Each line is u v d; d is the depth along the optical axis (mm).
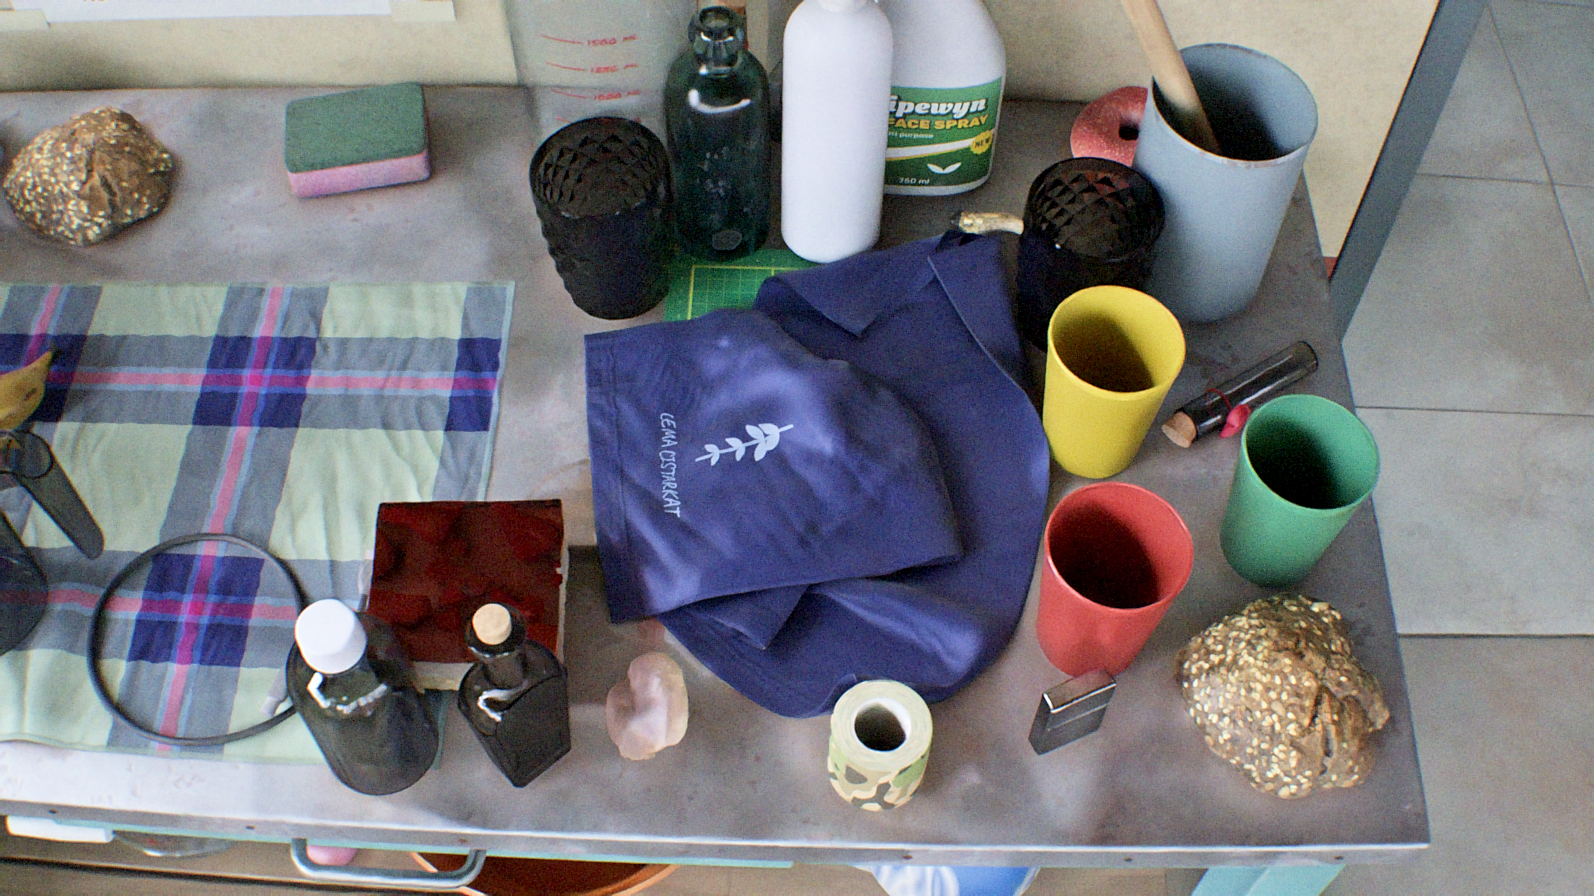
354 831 824
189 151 1080
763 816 827
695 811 828
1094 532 862
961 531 922
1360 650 887
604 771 838
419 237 1039
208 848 1398
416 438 950
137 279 1016
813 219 993
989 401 972
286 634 876
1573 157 2212
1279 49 1080
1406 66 1086
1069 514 838
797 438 926
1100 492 835
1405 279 2069
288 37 1086
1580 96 2287
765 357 949
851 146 947
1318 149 1158
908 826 826
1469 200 2154
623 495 924
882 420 935
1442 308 2043
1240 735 830
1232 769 846
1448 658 1759
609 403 966
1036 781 841
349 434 951
